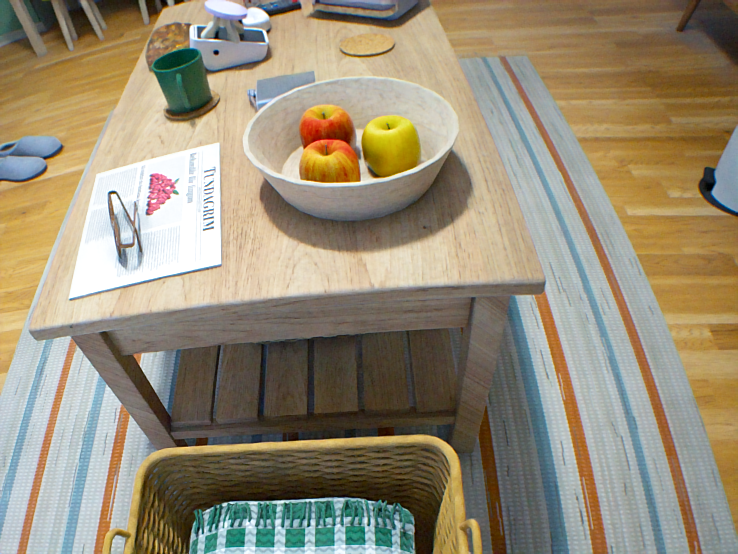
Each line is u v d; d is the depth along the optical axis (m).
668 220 1.118
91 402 1.217
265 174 0.625
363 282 0.601
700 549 0.791
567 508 0.884
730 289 0.998
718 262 1.035
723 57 1.375
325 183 0.581
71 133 1.873
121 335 0.762
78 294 0.691
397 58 0.828
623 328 1.011
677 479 0.853
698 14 1.517
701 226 1.090
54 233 1.570
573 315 1.051
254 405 0.953
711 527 0.801
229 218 0.700
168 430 0.979
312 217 0.668
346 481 0.802
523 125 1.366
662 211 1.134
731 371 0.918
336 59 0.862
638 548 0.822
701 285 1.019
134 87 0.966
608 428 0.928
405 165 0.641
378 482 0.794
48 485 1.142
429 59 0.810
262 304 0.629
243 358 1.005
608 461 0.901
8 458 1.201
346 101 0.708
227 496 0.871
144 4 2.212
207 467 0.802
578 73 1.459
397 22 0.900
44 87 2.188
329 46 0.893
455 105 0.730
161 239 0.704
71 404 1.228
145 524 0.768
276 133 0.706
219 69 0.923
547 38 1.591
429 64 0.802
